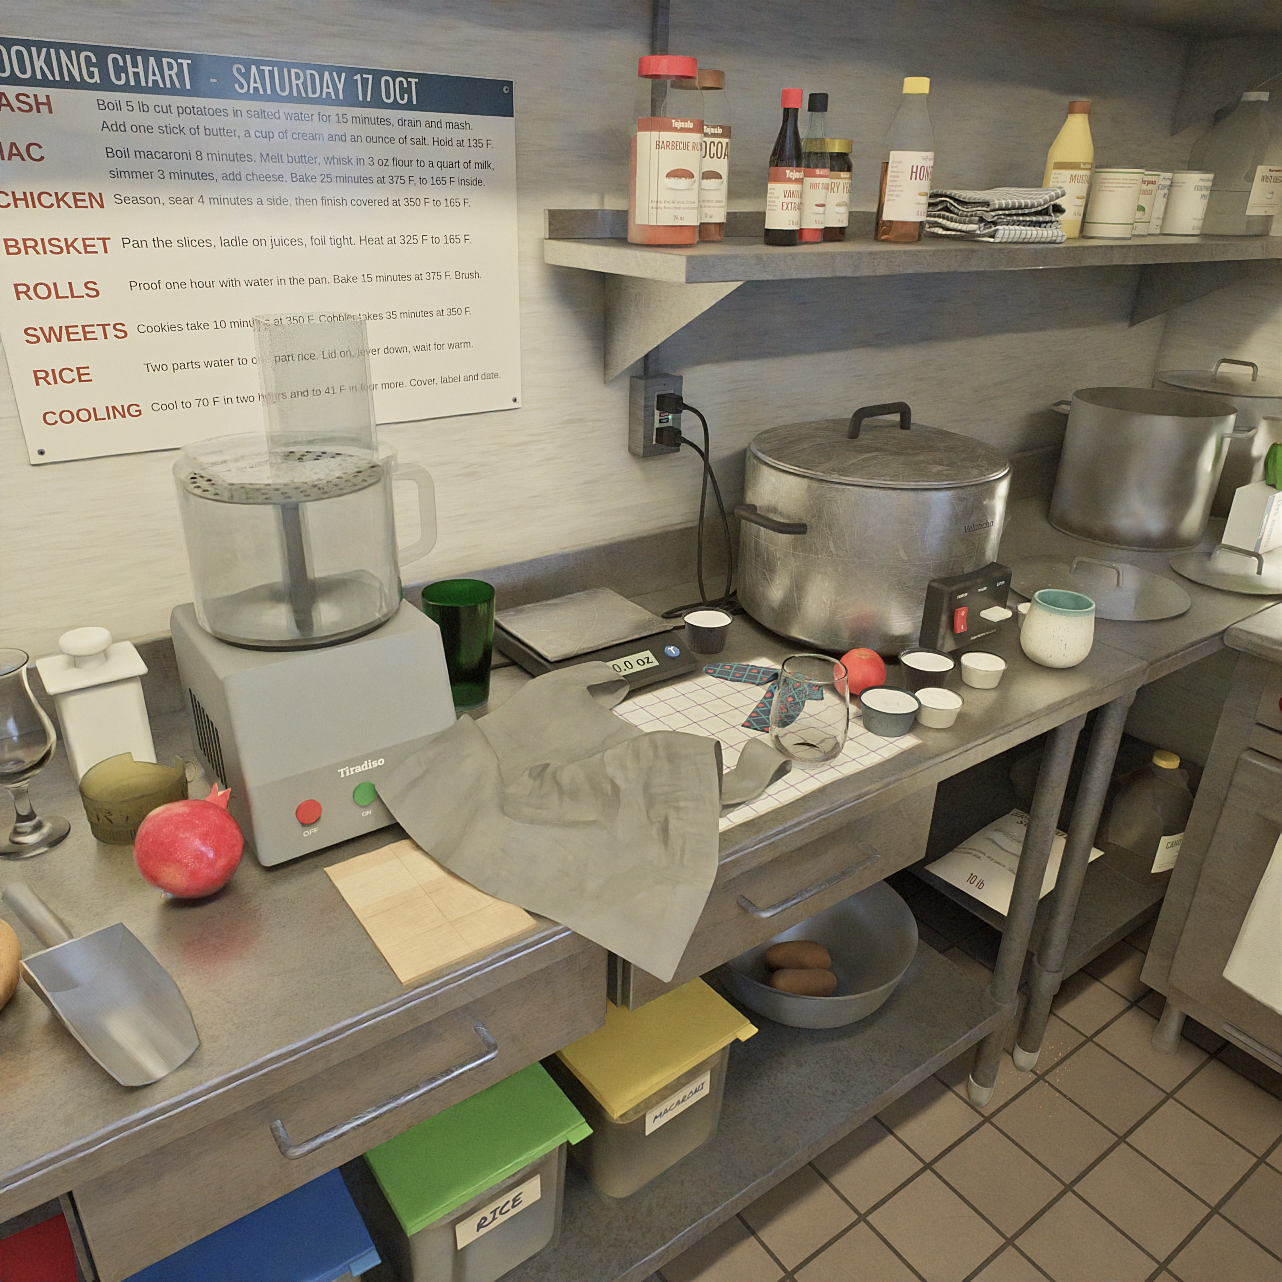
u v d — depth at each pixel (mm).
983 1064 1736
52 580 1118
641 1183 1331
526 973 878
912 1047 1583
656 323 1323
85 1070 728
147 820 870
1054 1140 1723
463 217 1243
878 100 1572
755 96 1436
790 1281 1491
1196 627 1526
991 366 1980
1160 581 1674
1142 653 1434
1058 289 2020
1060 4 1633
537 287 1341
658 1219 1311
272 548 1253
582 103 1286
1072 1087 1826
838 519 1286
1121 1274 1512
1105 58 1855
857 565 1300
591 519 1531
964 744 1189
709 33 1358
